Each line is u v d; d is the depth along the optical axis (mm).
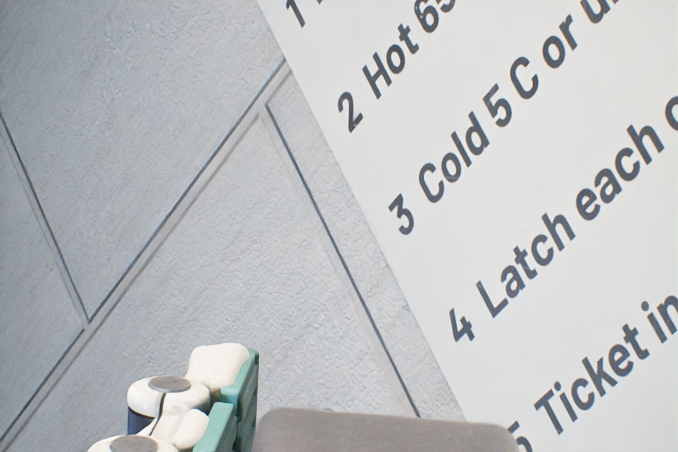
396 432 166
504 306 699
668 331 641
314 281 784
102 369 912
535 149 681
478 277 708
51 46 921
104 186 897
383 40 737
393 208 741
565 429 681
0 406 988
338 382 778
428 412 738
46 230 939
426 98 721
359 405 769
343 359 774
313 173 778
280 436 162
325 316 780
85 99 903
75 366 930
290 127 787
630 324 654
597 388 668
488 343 707
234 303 827
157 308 872
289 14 779
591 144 660
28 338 961
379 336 756
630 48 643
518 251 691
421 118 724
